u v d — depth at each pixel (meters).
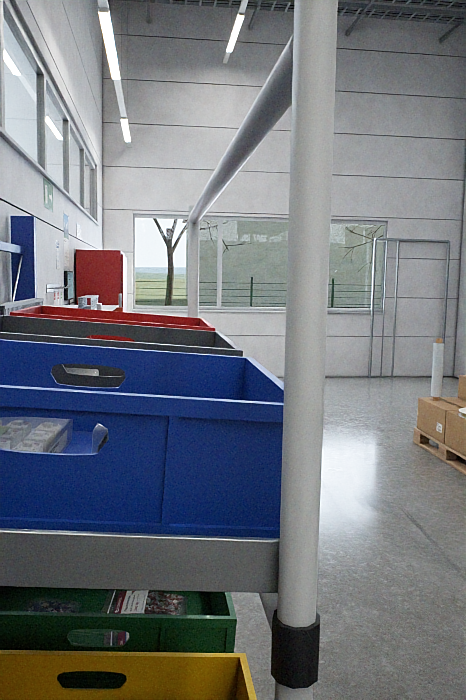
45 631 0.870
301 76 0.379
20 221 3.178
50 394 0.451
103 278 5.934
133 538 0.423
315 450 0.405
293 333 0.397
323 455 5.404
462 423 4.990
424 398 5.789
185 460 0.474
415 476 4.856
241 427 0.476
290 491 0.409
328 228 0.392
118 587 0.426
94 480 0.467
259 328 9.607
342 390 8.636
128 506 0.473
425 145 9.575
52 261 4.631
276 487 0.485
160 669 0.793
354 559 3.386
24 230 3.186
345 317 9.749
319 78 0.376
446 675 2.387
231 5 8.415
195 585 0.433
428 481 4.738
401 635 2.658
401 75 9.403
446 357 10.028
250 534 0.482
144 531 0.471
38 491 0.463
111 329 1.107
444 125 9.573
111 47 4.989
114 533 0.425
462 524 3.899
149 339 1.118
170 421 0.464
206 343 1.131
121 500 0.471
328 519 3.952
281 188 9.391
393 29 9.306
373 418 6.898
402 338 9.901
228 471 0.479
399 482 4.705
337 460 5.259
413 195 9.646
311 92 0.376
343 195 9.516
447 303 9.921
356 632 2.677
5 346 0.726
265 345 9.650
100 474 0.467
